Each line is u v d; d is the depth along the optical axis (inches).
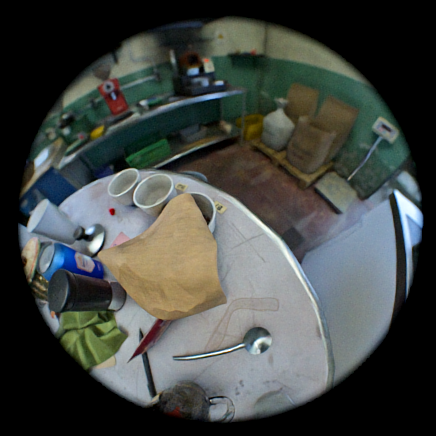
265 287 7.97
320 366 4.88
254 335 6.50
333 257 21.60
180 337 6.66
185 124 66.71
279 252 9.04
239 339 6.51
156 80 40.39
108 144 50.50
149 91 43.66
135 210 11.55
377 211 13.74
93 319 6.17
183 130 61.25
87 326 5.86
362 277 12.19
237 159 68.10
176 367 5.64
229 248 9.42
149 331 5.17
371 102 26.53
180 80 38.39
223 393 4.72
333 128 40.51
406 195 52.60
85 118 32.58
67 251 5.62
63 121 23.06
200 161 68.87
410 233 7.76
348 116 33.97
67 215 12.10
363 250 14.23
